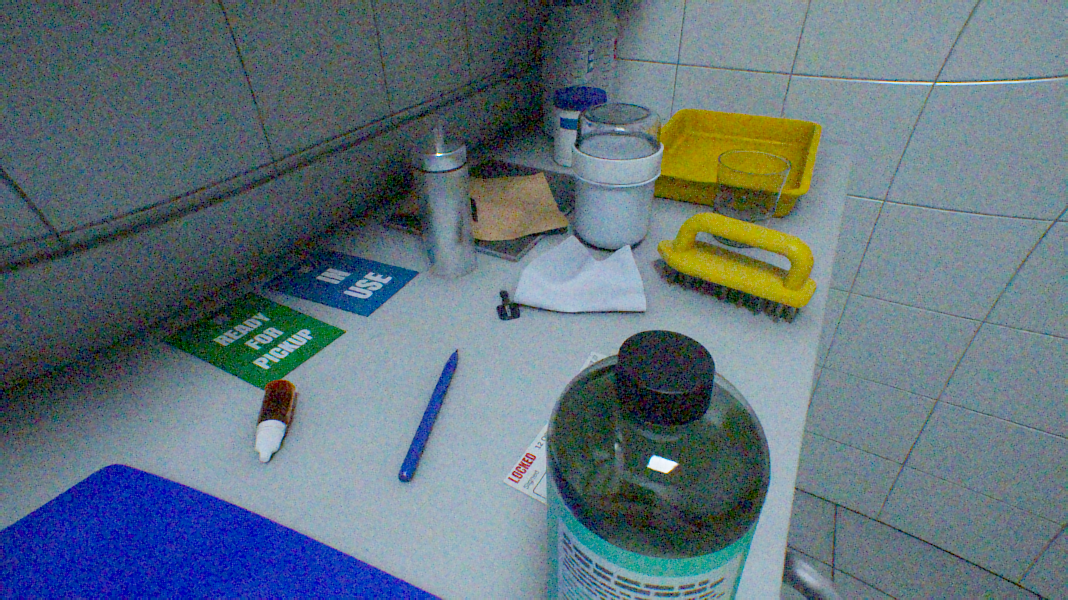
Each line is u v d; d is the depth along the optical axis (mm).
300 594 334
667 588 199
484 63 961
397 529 368
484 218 702
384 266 638
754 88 1011
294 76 641
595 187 616
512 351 515
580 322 551
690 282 611
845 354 1186
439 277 621
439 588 337
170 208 558
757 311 556
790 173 854
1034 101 871
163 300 554
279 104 632
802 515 1370
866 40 907
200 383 484
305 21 637
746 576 343
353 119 732
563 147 877
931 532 1314
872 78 927
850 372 1202
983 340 1054
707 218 561
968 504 1238
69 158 490
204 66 555
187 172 563
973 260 995
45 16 470
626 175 596
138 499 392
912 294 1065
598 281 609
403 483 397
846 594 1228
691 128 1010
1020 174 914
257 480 402
